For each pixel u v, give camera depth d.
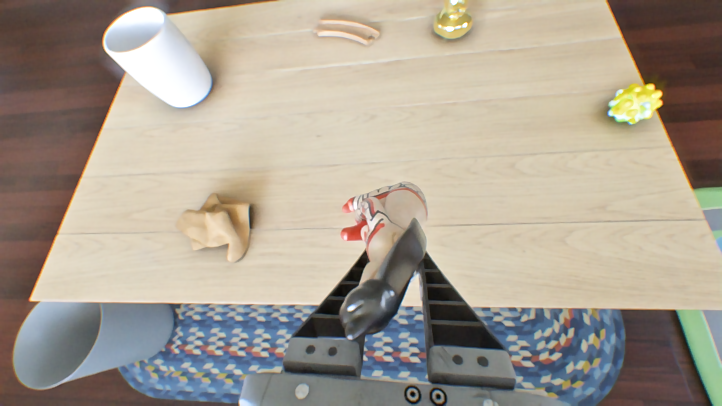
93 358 0.754
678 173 0.470
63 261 0.565
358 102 0.614
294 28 0.731
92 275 0.545
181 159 0.621
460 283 0.452
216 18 0.790
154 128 0.666
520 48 0.610
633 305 0.410
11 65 1.784
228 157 0.606
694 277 0.413
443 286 0.167
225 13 0.793
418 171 0.535
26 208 1.339
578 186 0.484
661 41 1.212
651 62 1.181
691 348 0.809
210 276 0.513
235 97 0.668
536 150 0.519
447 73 0.611
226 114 0.652
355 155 0.566
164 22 0.543
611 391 0.805
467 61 0.616
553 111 0.543
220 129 0.638
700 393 0.779
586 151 0.507
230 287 0.500
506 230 0.473
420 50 0.646
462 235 0.480
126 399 0.969
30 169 1.429
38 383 0.739
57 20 1.906
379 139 0.572
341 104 0.618
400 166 0.543
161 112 0.683
